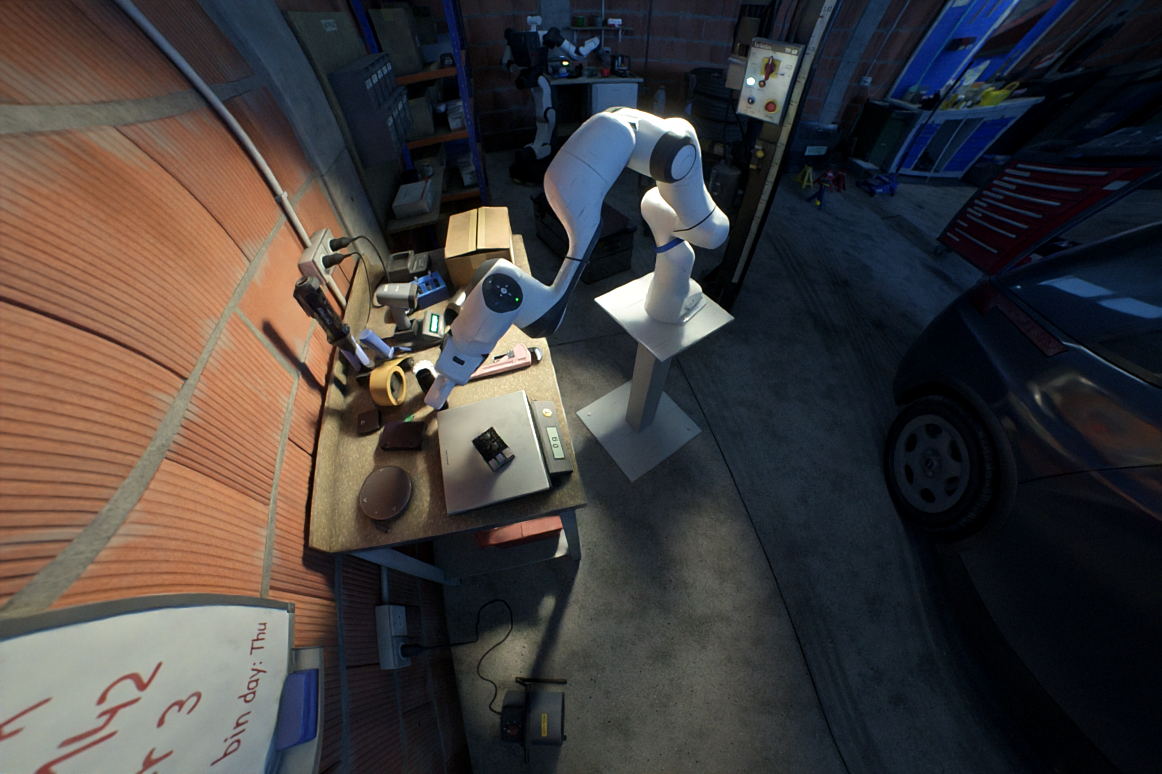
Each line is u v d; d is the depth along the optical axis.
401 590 1.034
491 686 1.200
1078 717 0.861
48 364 0.311
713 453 1.757
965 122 3.932
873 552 1.457
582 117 3.603
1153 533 0.732
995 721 1.070
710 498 1.632
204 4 0.585
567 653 1.280
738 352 2.117
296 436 0.712
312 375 0.822
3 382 0.292
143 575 0.337
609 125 0.509
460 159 2.107
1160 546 0.728
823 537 1.514
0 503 0.280
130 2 0.460
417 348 0.988
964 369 1.135
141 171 0.416
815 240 2.883
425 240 2.321
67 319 0.328
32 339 0.308
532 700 1.024
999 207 2.335
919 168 4.375
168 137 0.457
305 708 0.430
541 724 0.956
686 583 1.429
